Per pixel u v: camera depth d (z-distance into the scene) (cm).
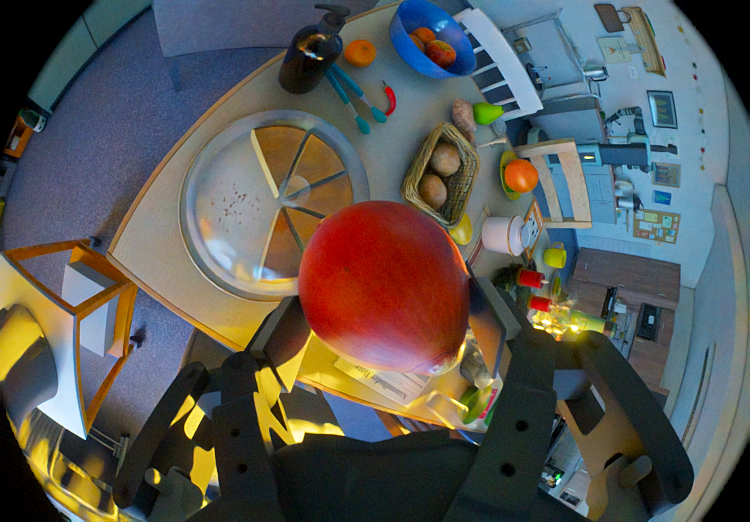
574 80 144.4
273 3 34.7
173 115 64.2
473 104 55.7
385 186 45.8
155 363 77.4
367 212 8.5
